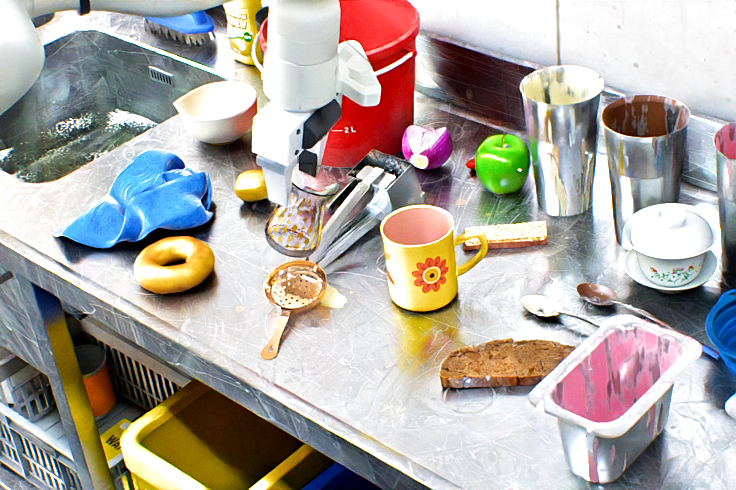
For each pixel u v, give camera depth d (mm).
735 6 1636
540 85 1749
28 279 1857
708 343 1530
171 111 2379
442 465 1415
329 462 2089
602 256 1689
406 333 1604
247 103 2051
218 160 1989
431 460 1423
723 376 1482
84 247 1834
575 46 1846
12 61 1109
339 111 1395
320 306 1667
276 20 1291
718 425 1420
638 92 1807
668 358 1395
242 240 1807
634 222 1617
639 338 1413
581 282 1650
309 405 1513
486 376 1501
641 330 1407
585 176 1738
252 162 1974
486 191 1841
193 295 1715
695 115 1743
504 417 1465
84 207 1920
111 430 2540
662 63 1756
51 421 2611
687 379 1484
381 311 1645
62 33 2423
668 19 1715
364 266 1727
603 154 1884
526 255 1708
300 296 1681
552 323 1590
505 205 1808
